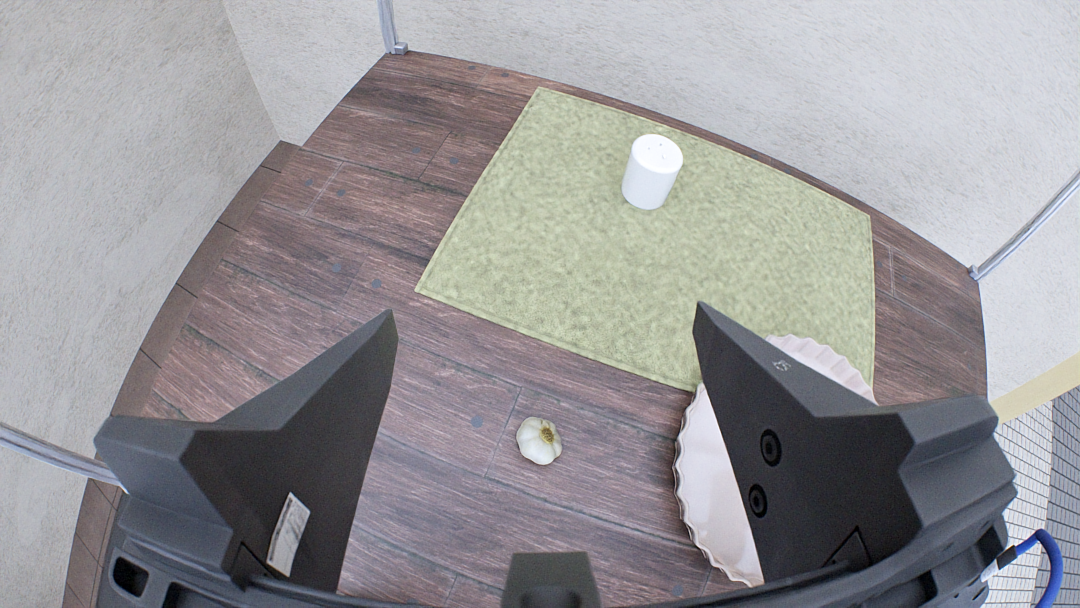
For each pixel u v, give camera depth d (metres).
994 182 0.619
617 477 0.469
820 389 0.079
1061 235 0.538
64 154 0.732
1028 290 0.732
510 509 0.451
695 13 0.738
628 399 0.507
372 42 1.105
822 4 0.588
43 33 0.455
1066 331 0.688
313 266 0.558
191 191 1.362
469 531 0.438
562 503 0.456
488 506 0.451
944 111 0.596
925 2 0.447
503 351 0.524
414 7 0.960
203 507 0.054
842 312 0.563
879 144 0.762
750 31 0.717
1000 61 0.412
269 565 0.065
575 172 0.634
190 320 0.515
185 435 0.052
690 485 0.460
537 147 0.651
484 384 0.507
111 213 1.015
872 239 0.630
